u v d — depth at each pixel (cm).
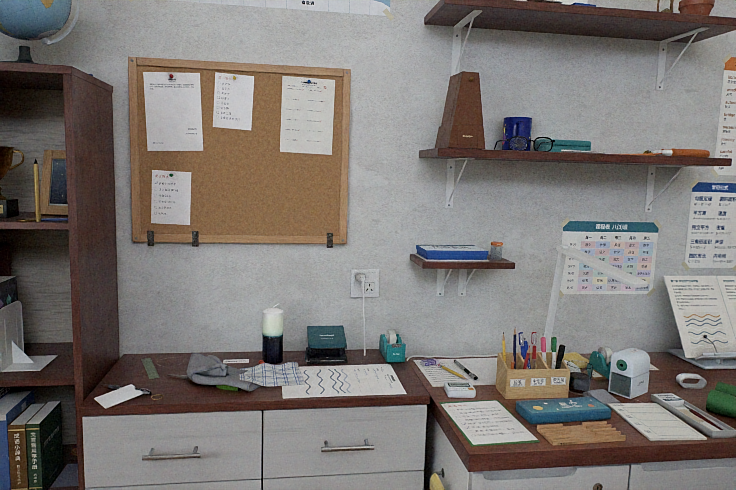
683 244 183.3
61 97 147.9
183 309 162.1
